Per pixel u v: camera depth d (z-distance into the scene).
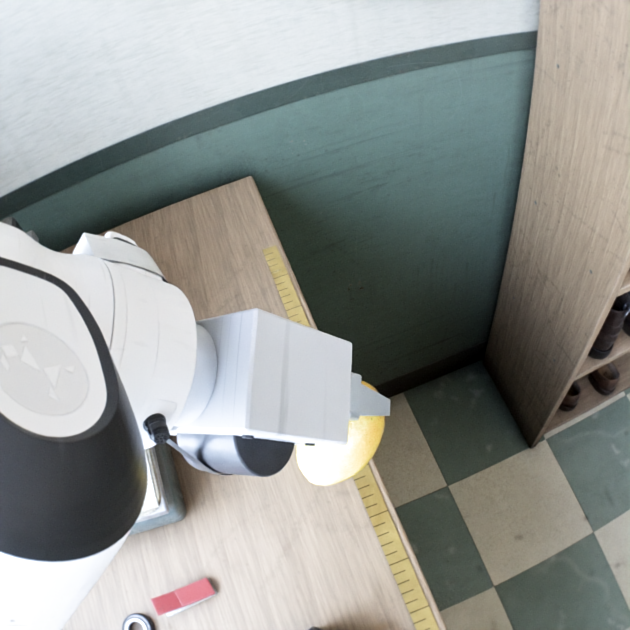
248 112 0.699
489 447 1.396
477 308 1.315
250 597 0.443
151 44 0.572
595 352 1.043
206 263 0.675
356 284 1.078
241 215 0.715
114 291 0.223
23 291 0.153
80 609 0.444
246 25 0.596
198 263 0.677
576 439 1.363
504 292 1.232
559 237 0.908
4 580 0.108
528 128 0.865
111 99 0.610
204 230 0.709
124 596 0.451
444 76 0.751
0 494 0.105
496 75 0.774
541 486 1.308
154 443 0.250
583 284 0.881
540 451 1.364
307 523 0.479
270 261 0.661
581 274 0.876
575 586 1.135
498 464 1.365
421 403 1.500
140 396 0.226
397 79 0.733
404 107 0.778
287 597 0.440
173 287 0.265
